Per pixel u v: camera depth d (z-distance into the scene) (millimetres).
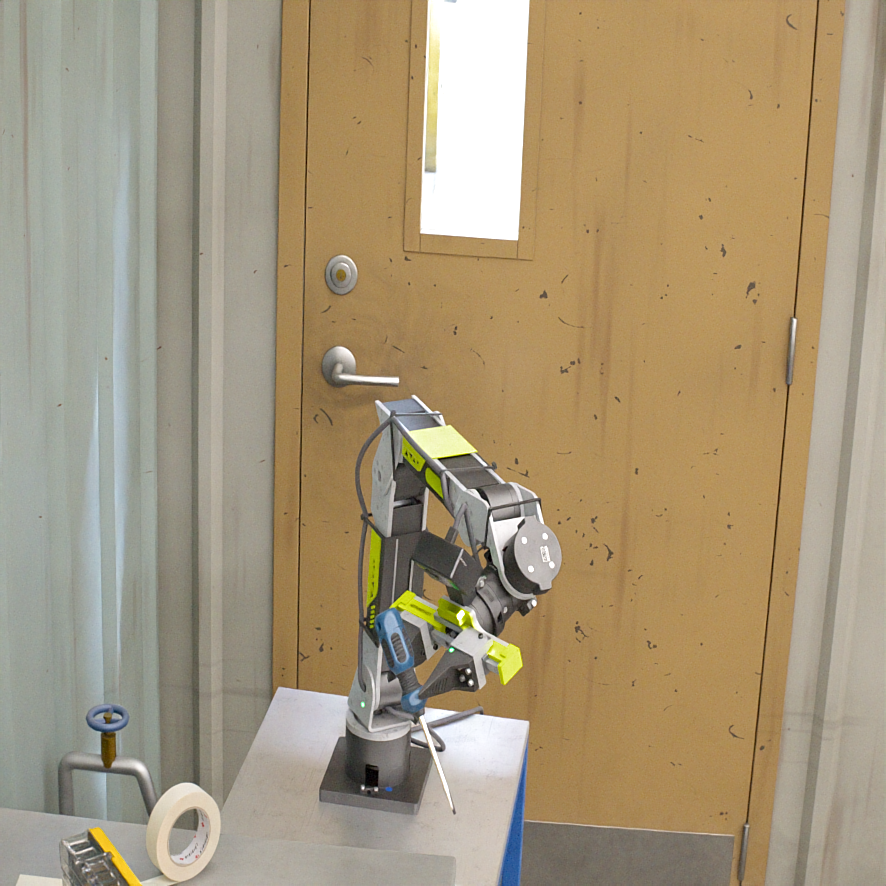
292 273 3238
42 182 2470
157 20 3056
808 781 3435
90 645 2899
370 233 3210
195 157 3200
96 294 2826
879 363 3216
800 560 3326
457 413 3285
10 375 2366
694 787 3446
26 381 2446
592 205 3171
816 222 3151
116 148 2905
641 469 3289
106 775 3048
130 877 1887
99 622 2957
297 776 2544
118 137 2914
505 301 3226
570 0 3081
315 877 2175
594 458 3290
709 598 3344
